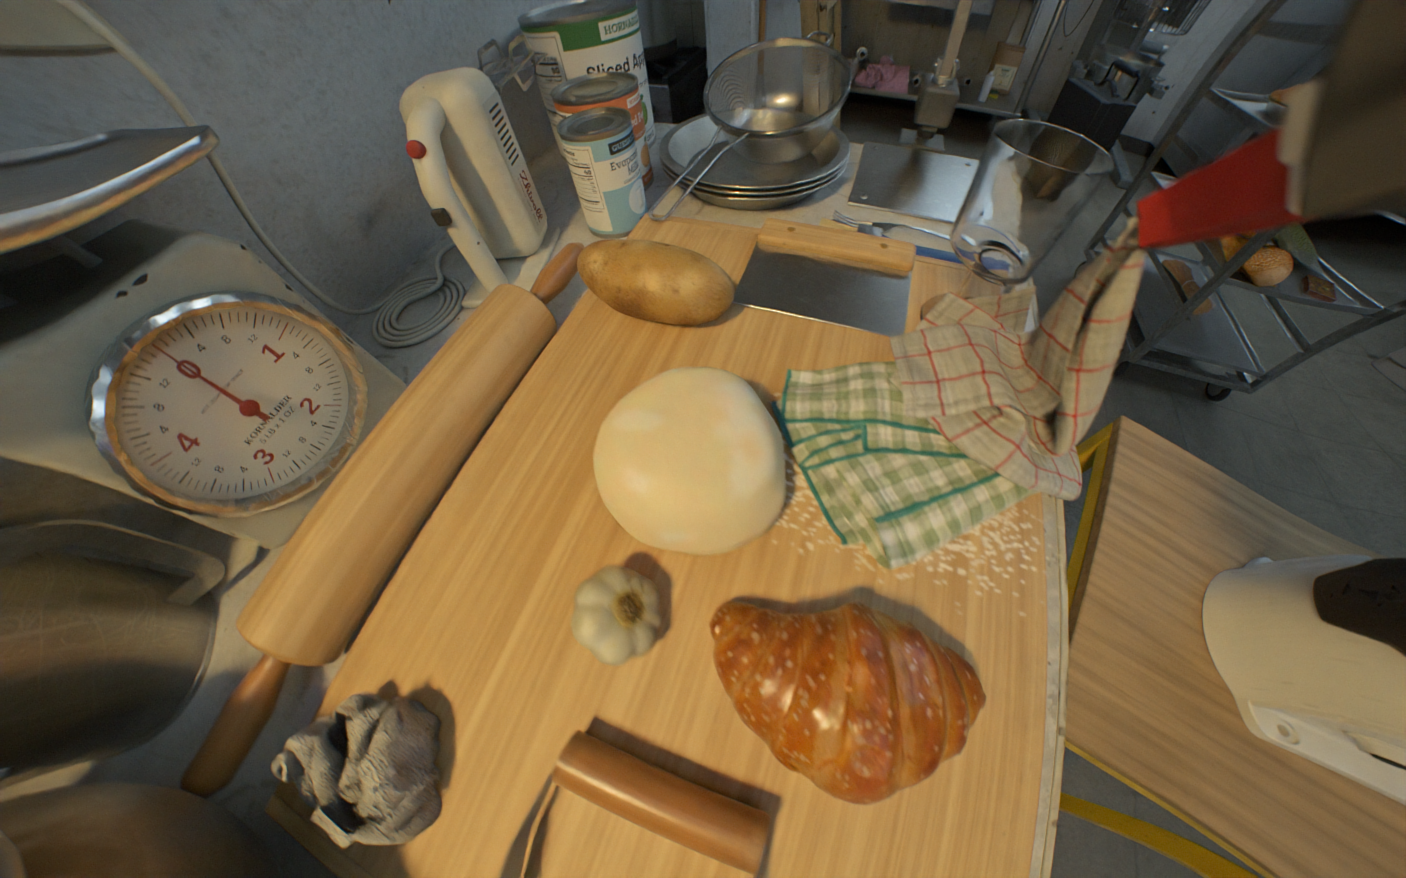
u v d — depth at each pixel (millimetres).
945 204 446
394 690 199
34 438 134
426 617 220
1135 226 162
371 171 374
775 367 304
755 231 400
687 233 404
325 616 201
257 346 213
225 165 258
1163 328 986
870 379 269
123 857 107
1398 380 1125
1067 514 1003
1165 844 341
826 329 322
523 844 153
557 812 169
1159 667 275
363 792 150
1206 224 119
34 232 113
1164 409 1152
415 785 157
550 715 192
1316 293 767
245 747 173
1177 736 246
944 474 237
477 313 298
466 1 394
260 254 304
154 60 204
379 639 214
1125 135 2115
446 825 165
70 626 162
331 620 204
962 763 169
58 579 167
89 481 224
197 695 211
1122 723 259
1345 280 784
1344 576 208
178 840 119
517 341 303
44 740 158
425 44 374
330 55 298
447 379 267
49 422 136
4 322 137
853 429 257
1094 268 183
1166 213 138
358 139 351
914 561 222
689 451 194
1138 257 160
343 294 388
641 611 194
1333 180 68
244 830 146
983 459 227
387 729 161
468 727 190
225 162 257
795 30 1783
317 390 256
